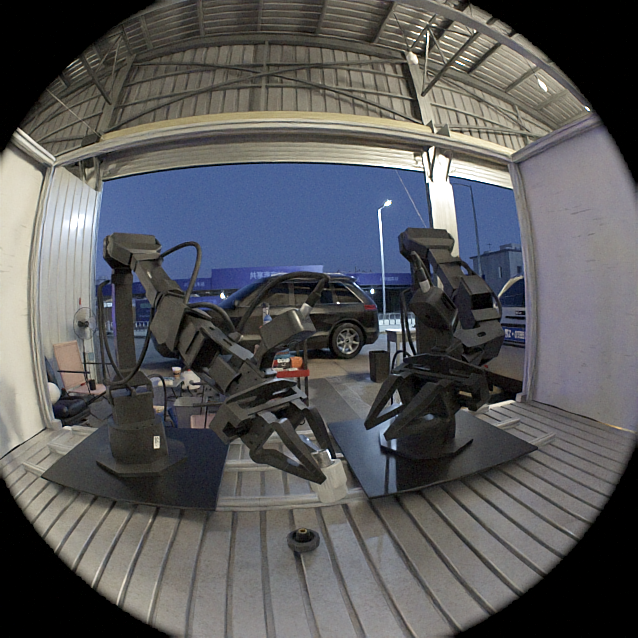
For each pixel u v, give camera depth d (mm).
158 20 3309
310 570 320
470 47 4217
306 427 2940
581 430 563
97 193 4112
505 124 5510
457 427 695
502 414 824
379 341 9757
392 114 5113
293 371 2927
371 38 4760
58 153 4125
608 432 478
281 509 474
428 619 191
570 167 624
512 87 5070
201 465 579
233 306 5909
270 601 265
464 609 187
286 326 330
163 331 416
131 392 570
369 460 599
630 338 467
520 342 2549
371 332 6974
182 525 403
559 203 715
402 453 603
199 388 4476
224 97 4683
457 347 382
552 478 415
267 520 442
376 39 4649
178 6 3037
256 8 3755
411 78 5056
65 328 3411
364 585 282
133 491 441
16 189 507
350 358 6859
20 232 584
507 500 404
